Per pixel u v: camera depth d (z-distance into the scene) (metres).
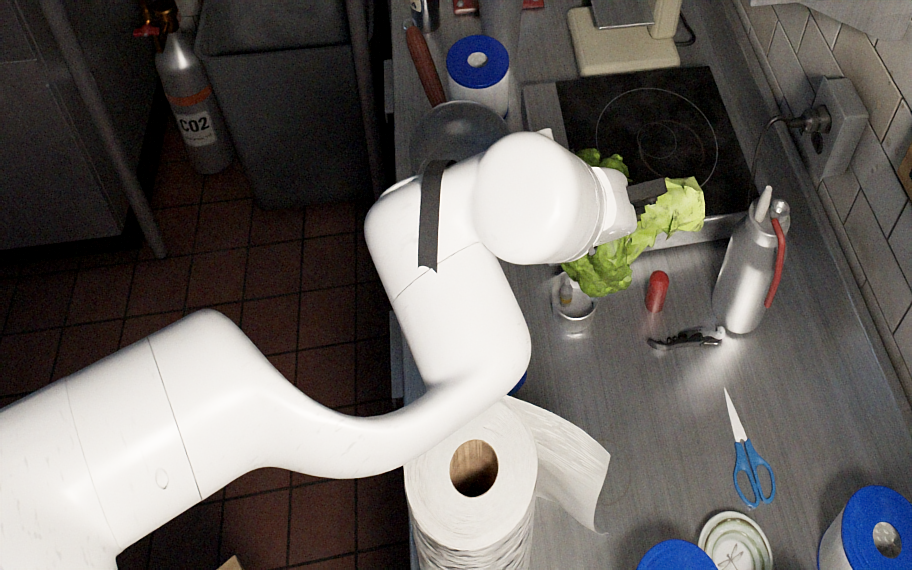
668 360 1.082
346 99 2.000
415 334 0.479
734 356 1.097
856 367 1.056
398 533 1.712
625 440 1.003
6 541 0.324
